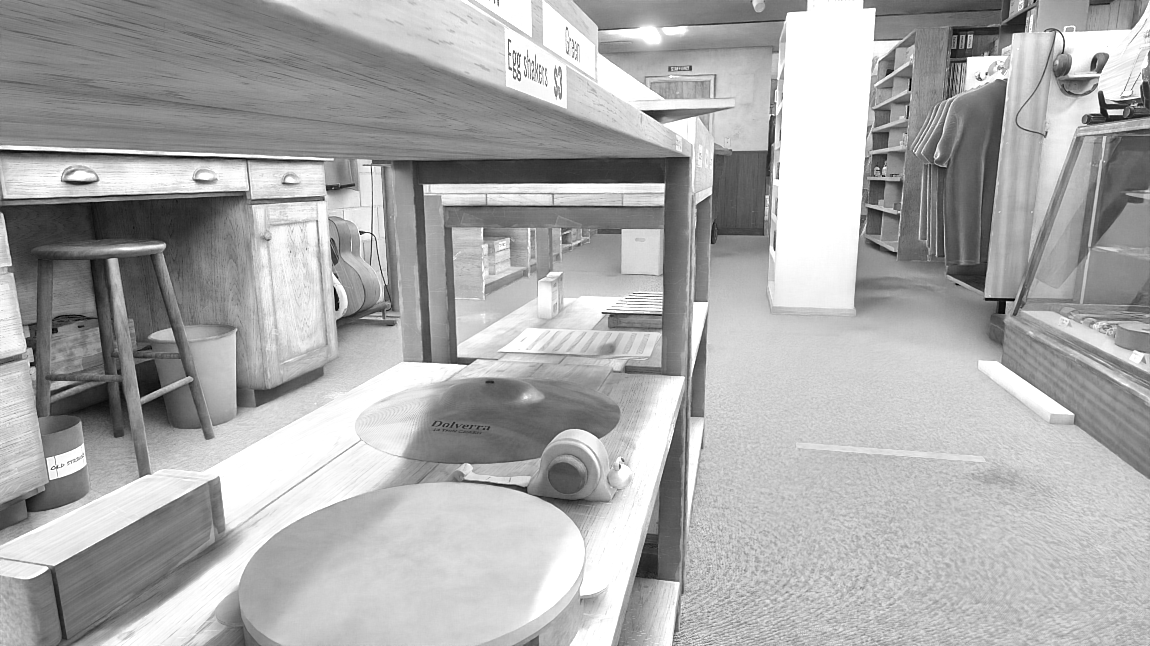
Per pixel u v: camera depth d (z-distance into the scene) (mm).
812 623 1287
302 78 197
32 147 1583
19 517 1689
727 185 9390
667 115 812
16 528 1658
